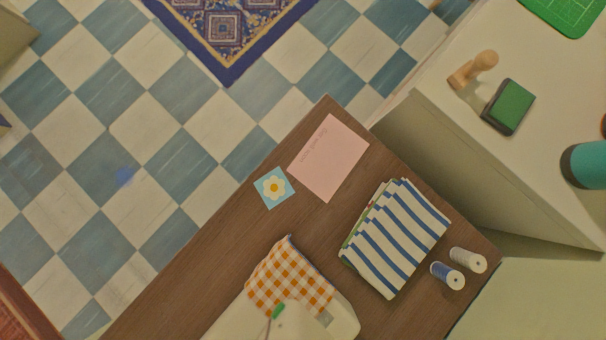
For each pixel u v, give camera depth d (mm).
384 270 384
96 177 1178
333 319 337
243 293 367
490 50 288
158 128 1213
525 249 422
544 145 329
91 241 1136
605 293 297
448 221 393
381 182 441
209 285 416
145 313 409
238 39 1279
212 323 407
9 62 1261
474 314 412
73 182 1174
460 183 448
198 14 1299
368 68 1261
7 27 1168
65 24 1292
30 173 1180
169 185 1173
